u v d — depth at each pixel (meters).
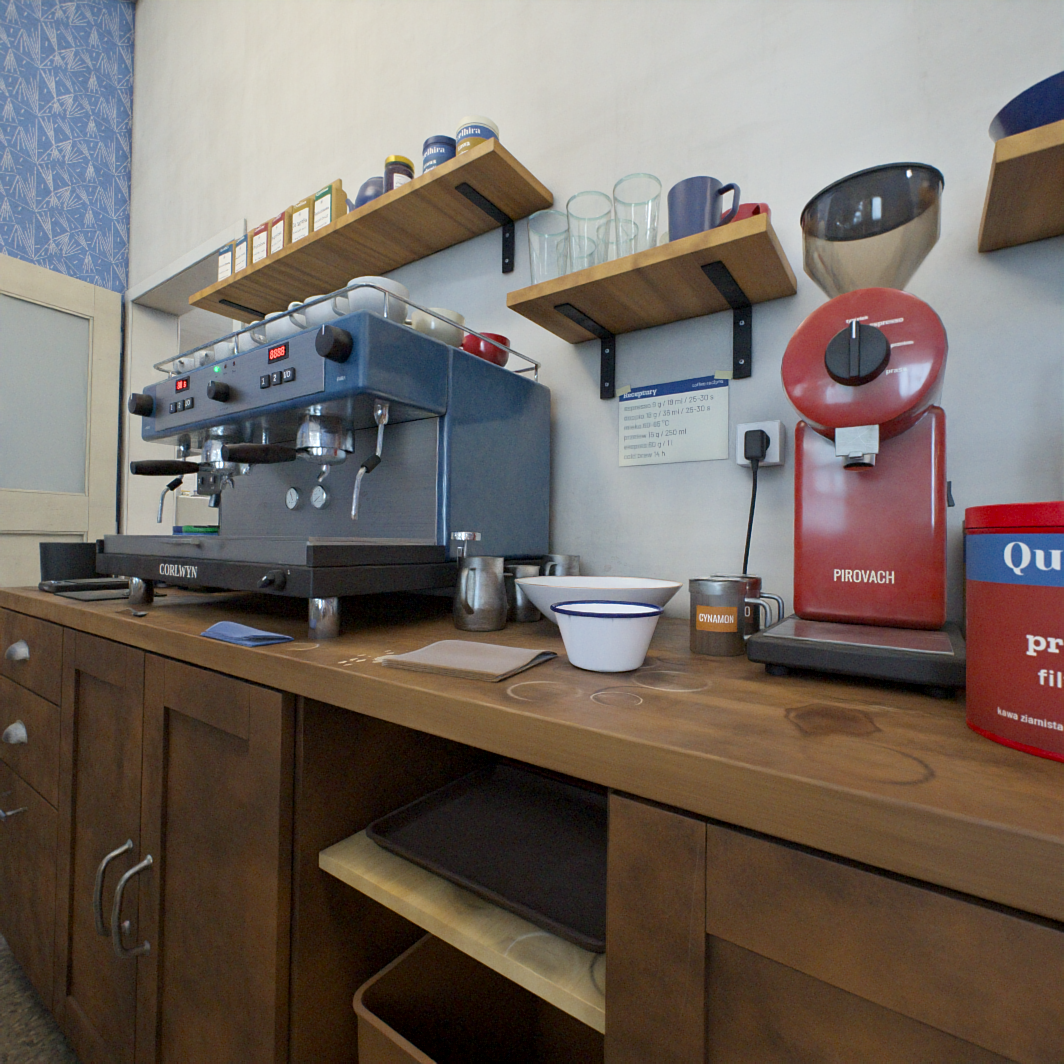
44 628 1.144
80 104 2.375
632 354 1.070
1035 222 0.691
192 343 5.327
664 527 1.025
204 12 2.142
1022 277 0.743
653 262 0.807
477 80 1.317
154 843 0.823
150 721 0.840
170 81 2.307
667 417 1.024
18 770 1.228
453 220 1.239
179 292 2.374
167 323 2.595
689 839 0.363
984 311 0.766
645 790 0.379
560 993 0.467
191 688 0.767
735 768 0.345
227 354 1.063
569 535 1.143
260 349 0.893
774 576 0.914
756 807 0.337
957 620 0.775
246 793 0.693
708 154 0.993
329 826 0.678
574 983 0.472
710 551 0.976
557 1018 0.931
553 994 0.471
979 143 0.773
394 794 0.762
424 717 0.502
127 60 2.515
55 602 1.106
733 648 0.669
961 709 0.463
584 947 0.504
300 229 1.482
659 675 0.567
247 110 1.937
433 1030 0.744
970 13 0.781
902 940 0.296
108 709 0.958
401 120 1.470
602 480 1.102
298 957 0.644
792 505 0.901
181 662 0.792
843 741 0.384
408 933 0.783
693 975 0.359
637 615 0.553
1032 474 0.733
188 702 0.771
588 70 1.141
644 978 0.378
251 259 1.649
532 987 0.484
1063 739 0.350
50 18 2.292
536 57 1.218
